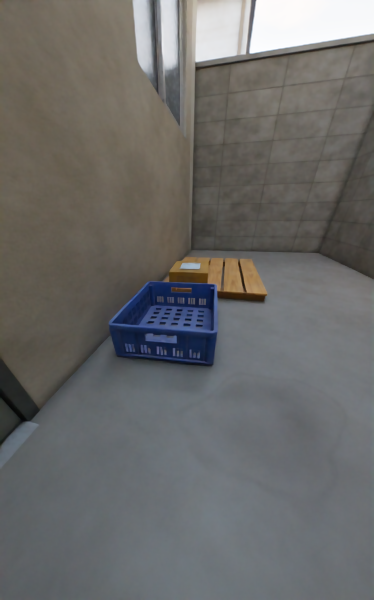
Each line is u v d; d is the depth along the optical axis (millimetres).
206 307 936
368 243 1409
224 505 319
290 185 1868
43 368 476
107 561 269
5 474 360
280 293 1118
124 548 279
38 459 382
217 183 1980
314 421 443
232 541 284
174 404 486
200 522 302
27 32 357
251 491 334
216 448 395
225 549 277
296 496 327
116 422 447
